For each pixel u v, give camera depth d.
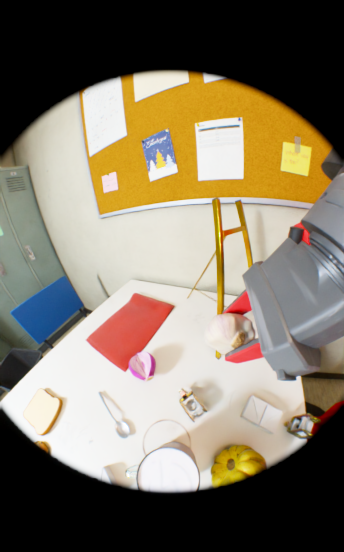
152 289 0.656
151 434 0.186
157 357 0.349
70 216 0.754
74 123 0.375
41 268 1.014
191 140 0.314
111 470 0.118
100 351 0.368
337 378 0.518
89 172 0.504
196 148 0.325
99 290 1.103
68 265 1.143
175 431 0.190
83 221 0.726
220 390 0.253
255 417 0.173
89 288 1.180
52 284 0.632
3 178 0.512
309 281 0.063
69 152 0.484
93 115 0.329
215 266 0.545
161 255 0.629
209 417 0.206
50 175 0.623
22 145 0.546
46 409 0.193
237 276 0.525
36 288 0.986
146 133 0.340
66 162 0.527
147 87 0.225
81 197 0.628
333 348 0.454
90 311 1.527
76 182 0.583
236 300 0.151
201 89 0.199
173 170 0.390
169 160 0.375
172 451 0.109
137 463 0.135
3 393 0.579
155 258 0.654
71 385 0.270
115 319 0.485
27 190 0.728
